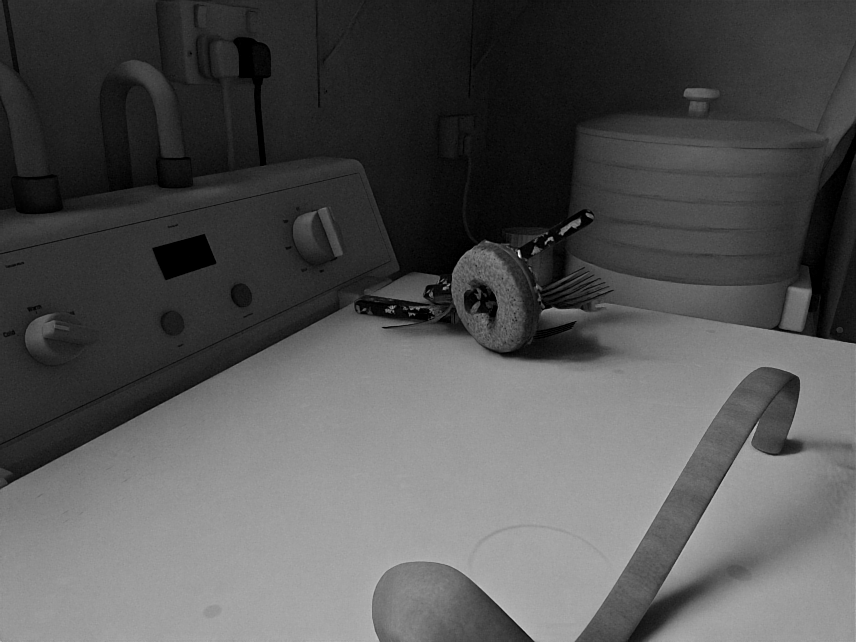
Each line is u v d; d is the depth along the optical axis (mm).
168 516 322
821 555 310
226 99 662
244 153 770
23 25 524
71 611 265
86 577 283
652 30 1228
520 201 1429
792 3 1128
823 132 1066
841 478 370
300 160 723
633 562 280
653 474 368
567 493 349
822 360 524
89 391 425
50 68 549
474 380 472
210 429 399
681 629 266
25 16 524
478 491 349
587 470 370
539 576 291
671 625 268
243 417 414
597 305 631
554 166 1376
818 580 294
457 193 1334
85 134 587
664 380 481
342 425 408
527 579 290
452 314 559
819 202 1165
